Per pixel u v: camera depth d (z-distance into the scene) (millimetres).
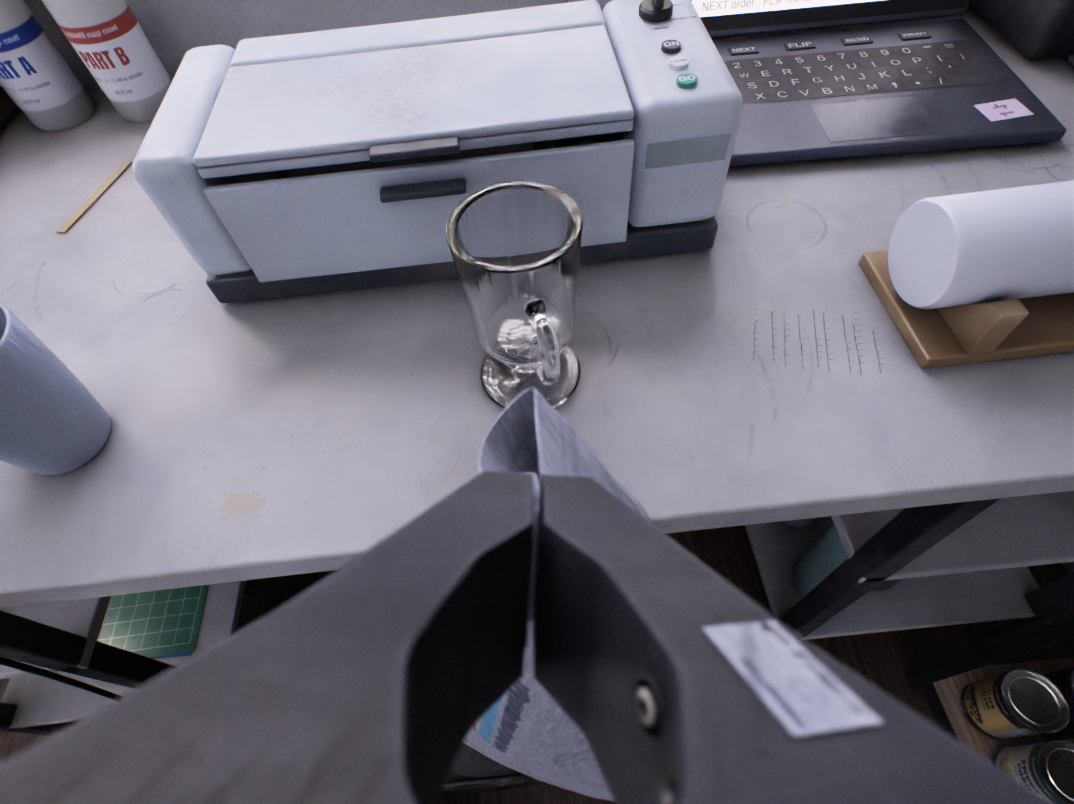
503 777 555
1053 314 424
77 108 678
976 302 398
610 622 71
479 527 81
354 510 388
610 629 71
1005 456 378
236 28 706
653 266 496
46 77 643
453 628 68
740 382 424
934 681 899
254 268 460
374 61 450
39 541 391
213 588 993
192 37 710
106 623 970
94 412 416
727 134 409
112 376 468
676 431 405
